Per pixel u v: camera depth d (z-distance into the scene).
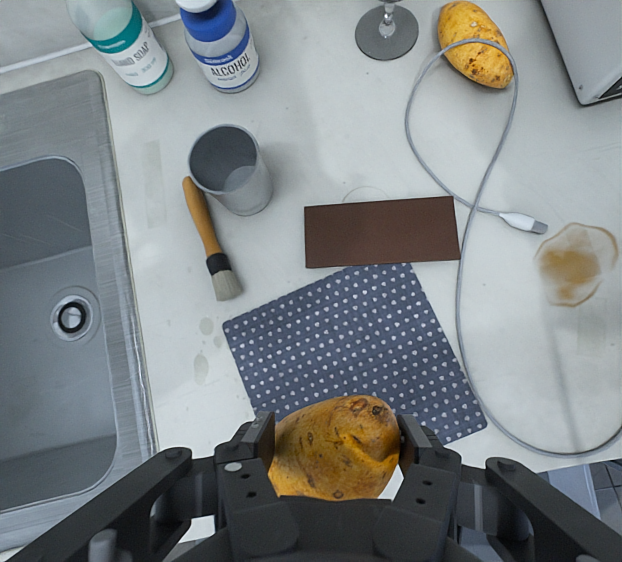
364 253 0.368
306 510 0.090
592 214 0.358
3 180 0.465
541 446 0.335
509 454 0.337
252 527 0.071
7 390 0.674
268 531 0.070
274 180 0.403
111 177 0.423
